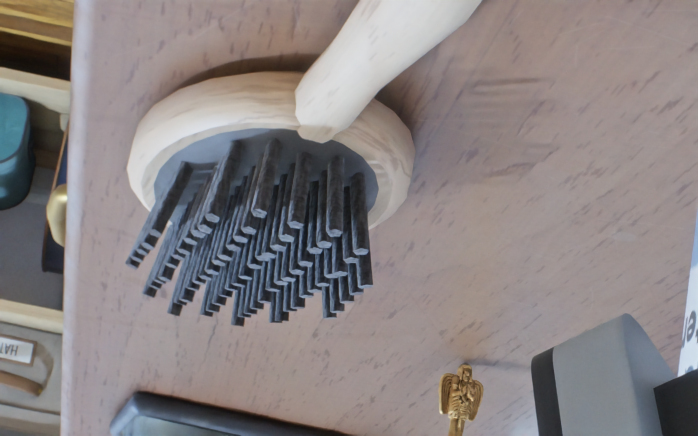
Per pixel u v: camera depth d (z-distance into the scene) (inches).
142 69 16.66
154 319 25.57
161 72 16.67
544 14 14.40
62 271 111.78
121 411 31.36
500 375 25.84
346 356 26.04
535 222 19.28
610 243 19.60
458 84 16.00
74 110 18.12
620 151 17.00
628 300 21.50
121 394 30.88
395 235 20.37
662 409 4.66
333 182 16.16
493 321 23.20
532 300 22.06
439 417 29.03
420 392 27.55
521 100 16.15
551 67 15.38
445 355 25.19
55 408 104.57
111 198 20.51
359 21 13.86
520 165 17.72
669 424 4.61
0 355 104.33
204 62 16.30
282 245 16.42
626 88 15.58
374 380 27.22
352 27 14.07
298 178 16.07
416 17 13.04
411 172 17.18
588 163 17.41
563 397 4.63
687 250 19.46
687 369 12.53
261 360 27.02
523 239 19.88
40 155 118.22
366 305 23.31
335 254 16.99
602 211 18.66
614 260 20.14
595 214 18.77
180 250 17.17
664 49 14.72
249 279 17.72
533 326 23.16
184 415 30.50
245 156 16.48
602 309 22.01
